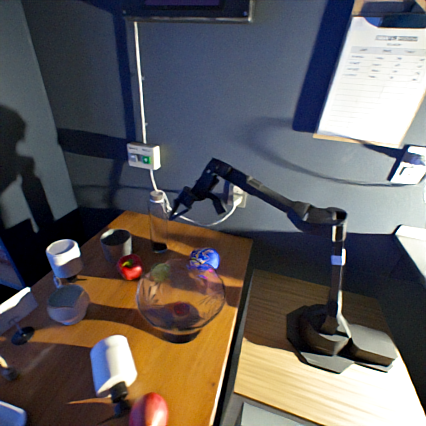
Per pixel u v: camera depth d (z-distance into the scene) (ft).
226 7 1.915
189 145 2.816
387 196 2.438
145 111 2.767
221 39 2.186
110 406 1.539
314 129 2.329
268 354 2.224
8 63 2.562
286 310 2.658
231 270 2.674
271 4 1.959
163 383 1.670
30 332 1.908
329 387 2.016
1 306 1.674
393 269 2.804
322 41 1.979
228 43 2.185
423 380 3.607
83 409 1.517
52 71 2.868
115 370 1.498
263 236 3.156
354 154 2.334
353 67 1.961
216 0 1.907
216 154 2.771
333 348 2.146
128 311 2.145
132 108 2.797
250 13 1.895
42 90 2.983
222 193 3.012
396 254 2.724
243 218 3.108
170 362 1.793
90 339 1.905
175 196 3.262
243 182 2.000
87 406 1.531
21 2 2.564
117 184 3.472
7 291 4.410
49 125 3.176
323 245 2.952
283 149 2.514
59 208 3.628
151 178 3.231
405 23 1.729
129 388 1.631
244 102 2.397
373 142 2.191
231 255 2.896
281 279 3.062
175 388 1.648
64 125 3.222
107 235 2.728
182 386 1.661
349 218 2.677
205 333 2.009
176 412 1.533
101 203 3.779
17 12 2.541
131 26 2.358
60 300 2.054
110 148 3.184
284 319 2.557
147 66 2.505
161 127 2.808
